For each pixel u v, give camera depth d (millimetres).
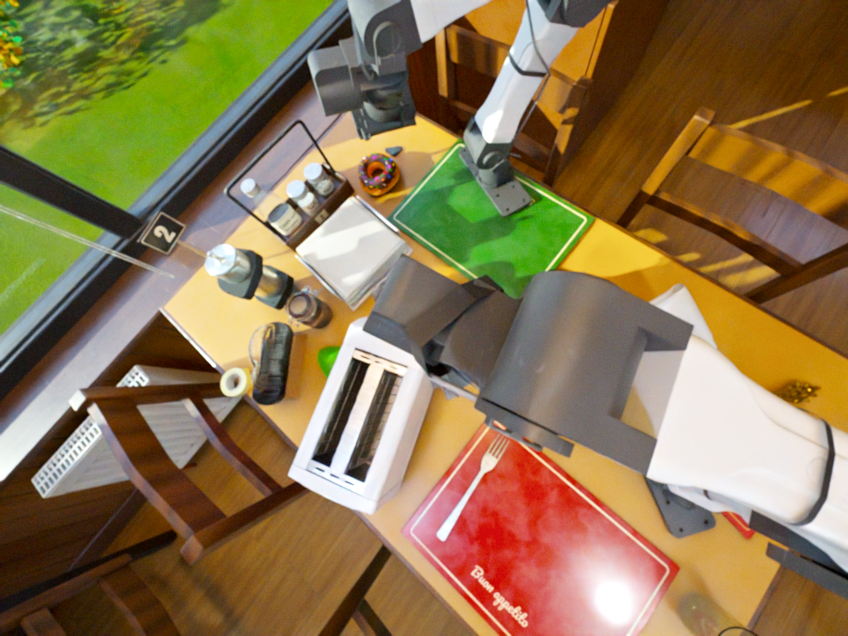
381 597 1214
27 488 970
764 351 611
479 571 570
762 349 612
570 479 590
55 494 912
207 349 752
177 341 1095
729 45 1660
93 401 632
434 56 1295
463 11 406
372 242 715
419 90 1337
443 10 394
